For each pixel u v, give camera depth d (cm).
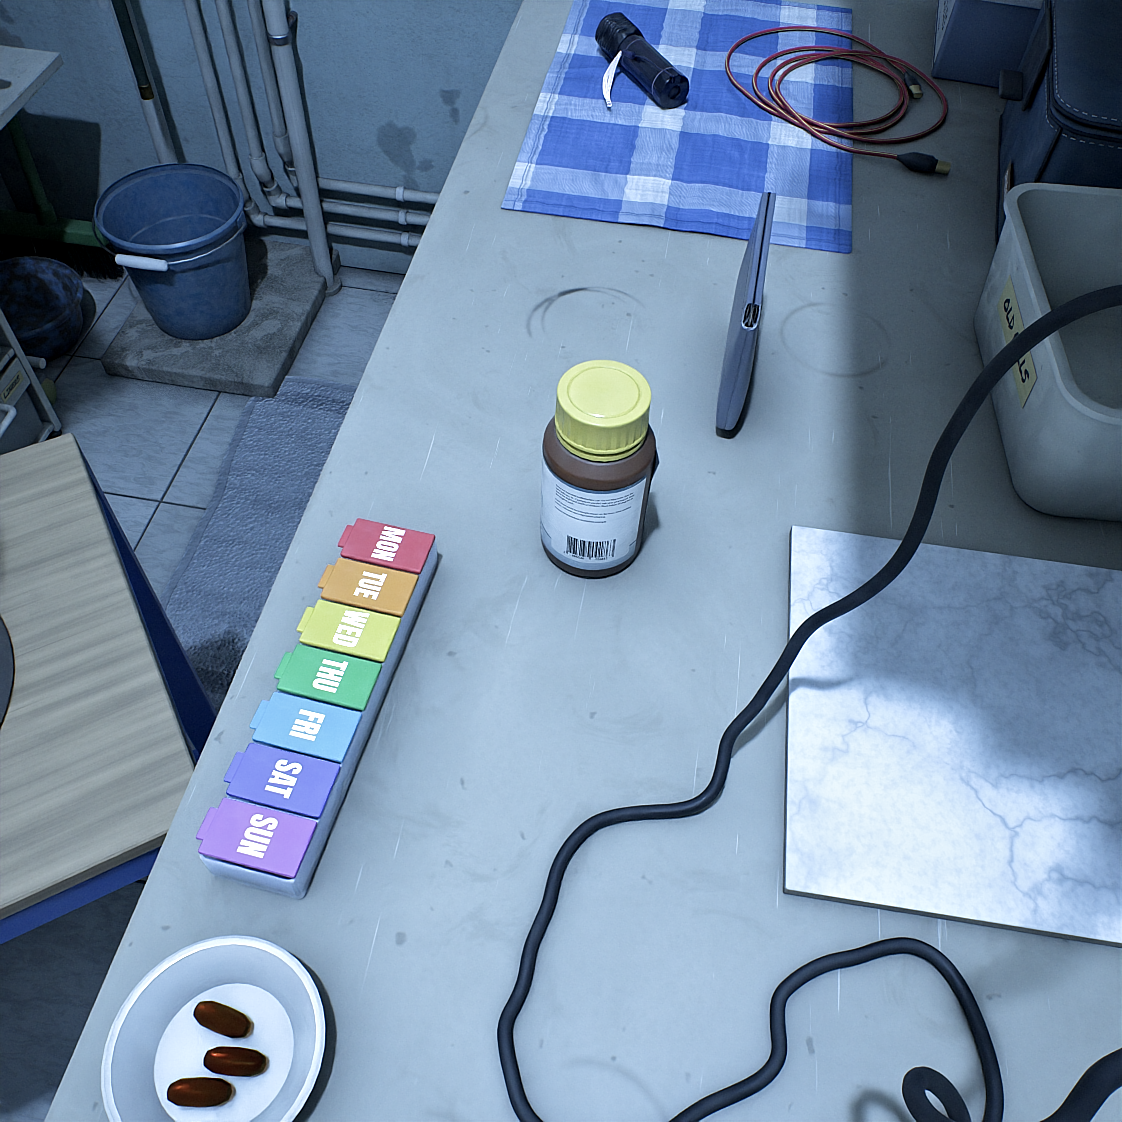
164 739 66.8
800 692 47.8
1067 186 59.6
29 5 172.6
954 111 81.5
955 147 78.3
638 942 41.3
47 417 171.0
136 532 162.9
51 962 123.0
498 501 55.2
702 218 71.0
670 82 77.9
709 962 40.9
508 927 41.5
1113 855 43.5
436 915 41.6
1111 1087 21.1
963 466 57.9
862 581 51.9
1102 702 48.0
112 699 68.4
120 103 184.7
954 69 83.6
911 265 69.1
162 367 180.4
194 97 181.1
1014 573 52.5
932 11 92.0
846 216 72.1
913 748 46.2
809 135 78.4
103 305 195.9
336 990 39.8
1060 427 50.8
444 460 56.8
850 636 49.8
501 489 55.7
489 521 54.3
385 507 54.6
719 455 57.8
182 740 66.8
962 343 64.4
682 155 76.0
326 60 171.2
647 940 41.3
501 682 48.4
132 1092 36.3
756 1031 39.4
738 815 44.7
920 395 61.4
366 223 196.5
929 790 45.0
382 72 171.2
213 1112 36.7
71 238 193.1
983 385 31.8
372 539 50.1
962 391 61.7
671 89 78.6
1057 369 49.9
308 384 183.5
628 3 90.6
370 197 191.6
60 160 197.1
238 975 39.3
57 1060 116.6
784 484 56.6
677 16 89.3
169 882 42.1
